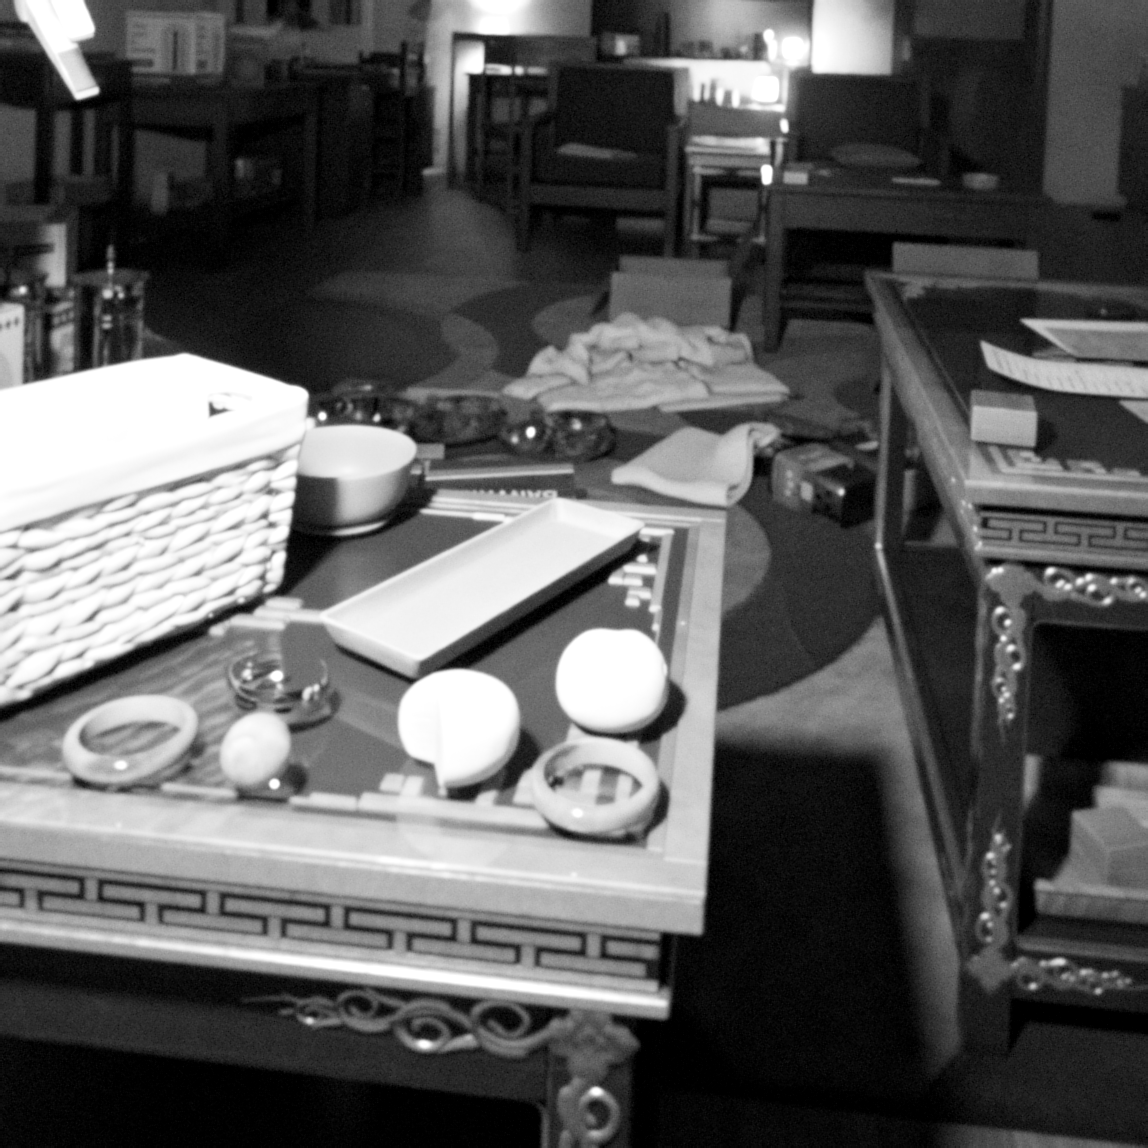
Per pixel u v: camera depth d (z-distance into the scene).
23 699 0.720
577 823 0.619
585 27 8.375
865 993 1.296
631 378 3.417
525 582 0.890
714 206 6.267
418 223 6.230
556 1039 0.635
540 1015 0.637
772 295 3.906
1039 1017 1.273
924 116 6.034
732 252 5.753
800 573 2.309
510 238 5.895
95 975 0.661
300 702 0.709
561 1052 0.635
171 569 0.792
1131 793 1.431
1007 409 1.255
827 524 2.547
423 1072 0.645
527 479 1.544
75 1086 1.022
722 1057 1.208
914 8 8.260
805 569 2.327
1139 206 7.734
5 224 2.228
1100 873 1.288
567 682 0.715
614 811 0.622
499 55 6.774
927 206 3.854
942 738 1.571
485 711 0.662
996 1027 1.220
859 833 1.558
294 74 6.215
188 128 5.792
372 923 0.629
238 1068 1.046
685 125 6.142
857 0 8.188
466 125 7.990
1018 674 1.202
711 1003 1.275
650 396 3.301
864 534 2.503
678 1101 1.165
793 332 4.200
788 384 3.567
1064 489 1.157
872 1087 1.181
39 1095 1.012
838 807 1.609
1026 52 8.198
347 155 6.224
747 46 8.246
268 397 0.880
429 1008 0.641
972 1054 1.223
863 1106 1.165
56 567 0.725
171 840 0.616
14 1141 0.970
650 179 5.510
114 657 0.761
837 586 2.260
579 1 8.372
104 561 0.751
